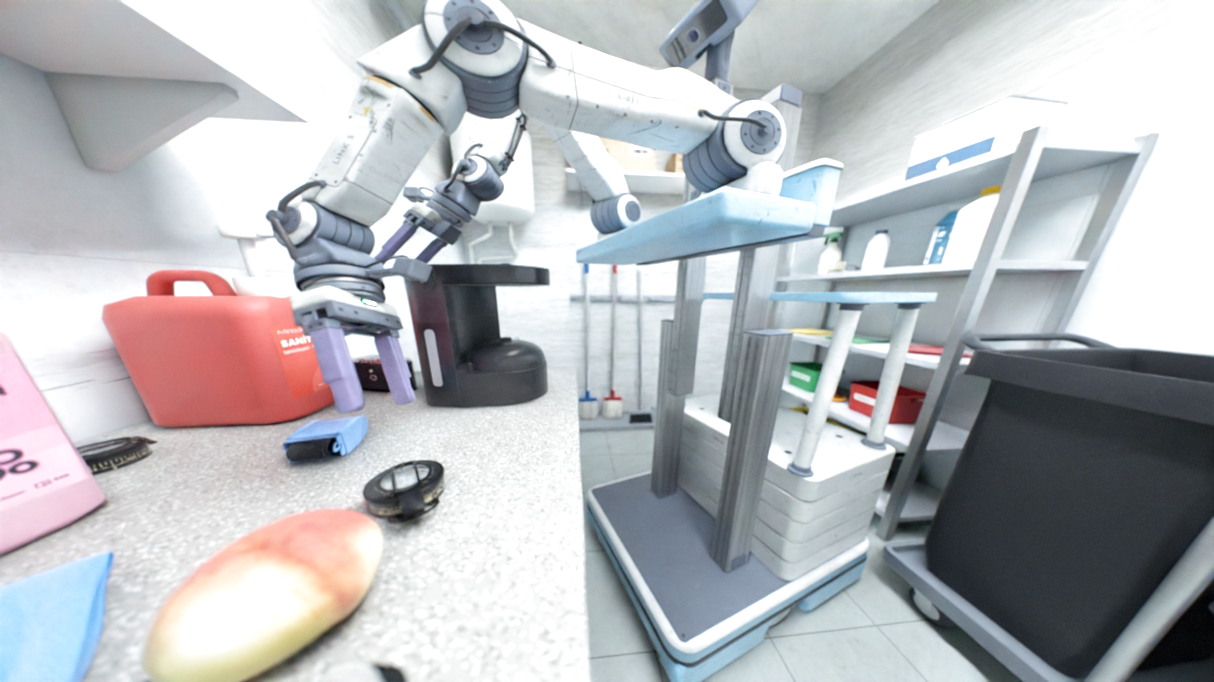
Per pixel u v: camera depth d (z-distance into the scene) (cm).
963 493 72.0
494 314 58.5
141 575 19.2
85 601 16.1
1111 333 77.4
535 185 163.0
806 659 70.3
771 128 35.2
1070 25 82.5
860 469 69.7
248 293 39.2
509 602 17.6
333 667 14.5
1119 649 49.7
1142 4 72.1
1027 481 61.6
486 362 46.3
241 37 55.6
